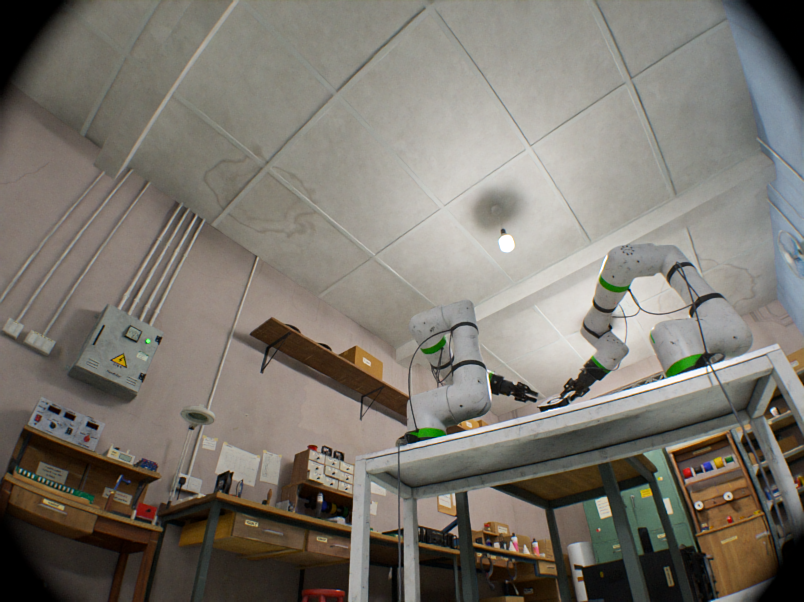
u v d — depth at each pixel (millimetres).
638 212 3495
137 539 1676
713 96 2680
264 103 2746
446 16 2363
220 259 3437
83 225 2560
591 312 1661
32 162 2398
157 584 1979
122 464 1981
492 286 4183
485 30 2424
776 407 3620
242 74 2586
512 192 3341
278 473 2943
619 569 1957
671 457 4292
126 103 2666
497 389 1868
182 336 2834
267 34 2407
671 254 1369
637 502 4068
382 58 2550
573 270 3765
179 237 3189
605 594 1836
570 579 4435
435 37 2457
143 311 2652
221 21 2246
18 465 1689
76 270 2402
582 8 2306
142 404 2396
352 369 3697
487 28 2415
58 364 2094
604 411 957
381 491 3683
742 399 1003
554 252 3846
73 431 1868
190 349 2840
